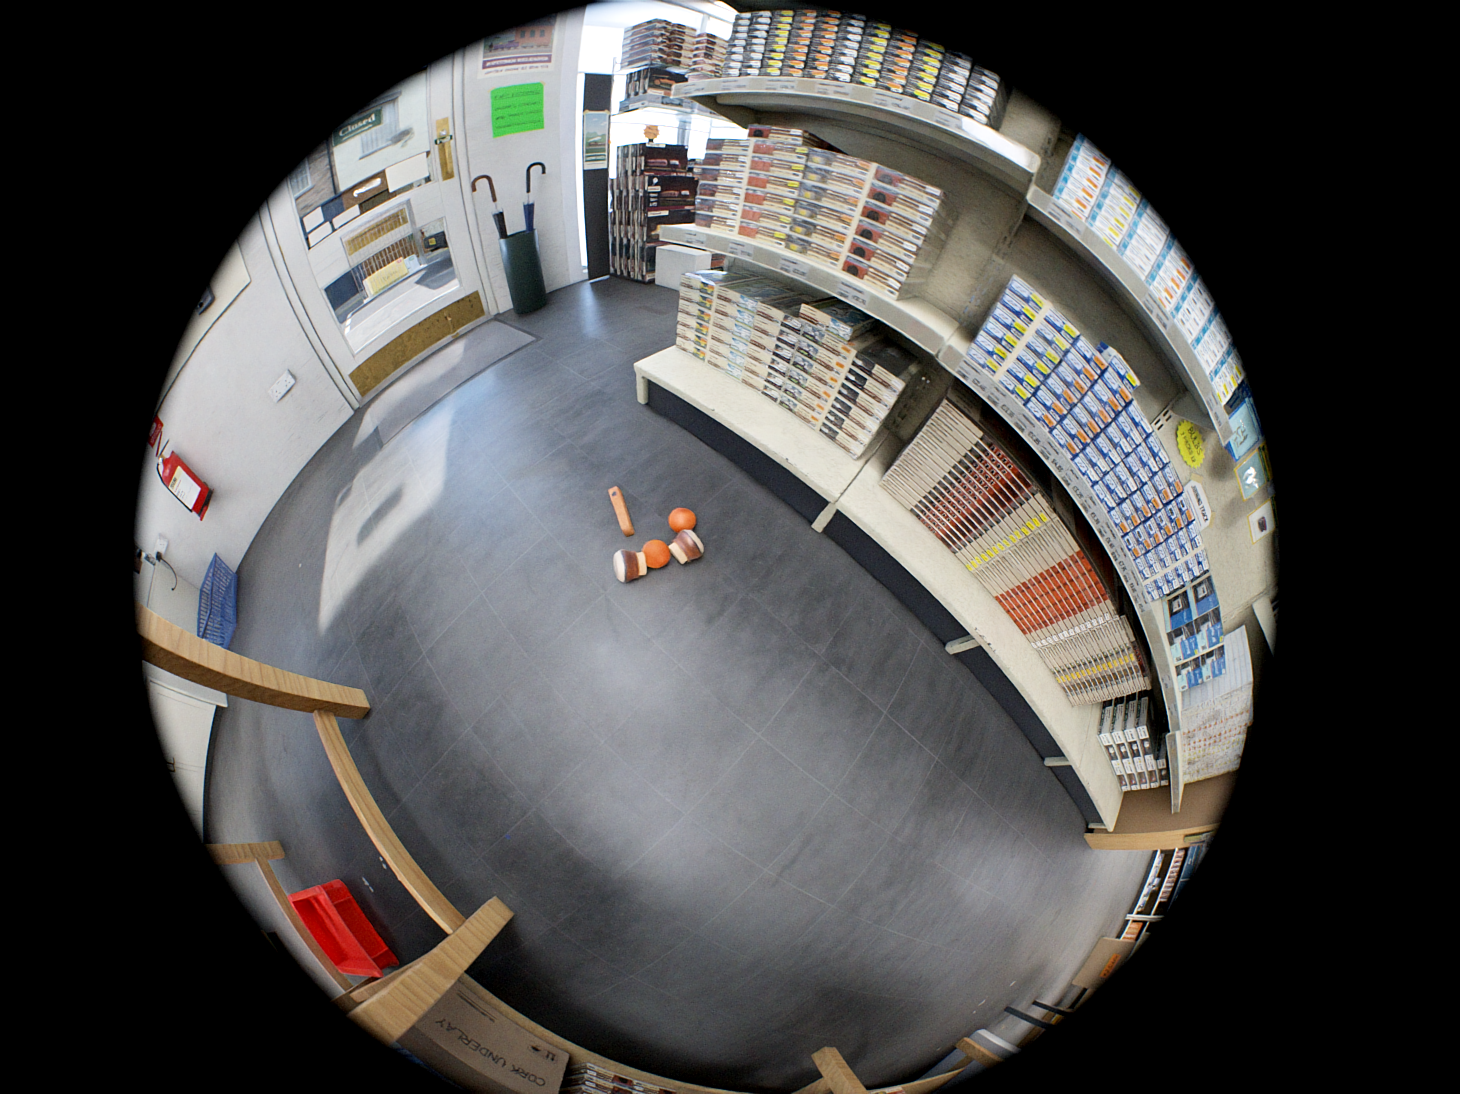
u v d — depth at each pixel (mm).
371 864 297
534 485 801
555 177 737
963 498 538
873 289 390
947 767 601
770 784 577
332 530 659
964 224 256
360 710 463
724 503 834
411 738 499
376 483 753
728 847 513
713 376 784
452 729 533
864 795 573
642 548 759
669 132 781
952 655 729
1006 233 203
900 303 383
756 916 439
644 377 842
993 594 603
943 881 456
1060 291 205
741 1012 280
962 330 415
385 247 455
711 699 640
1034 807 526
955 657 727
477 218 688
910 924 401
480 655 612
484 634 632
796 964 367
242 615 401
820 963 365
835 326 505
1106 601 335
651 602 710
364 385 885
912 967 314
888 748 621
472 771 505
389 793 421
